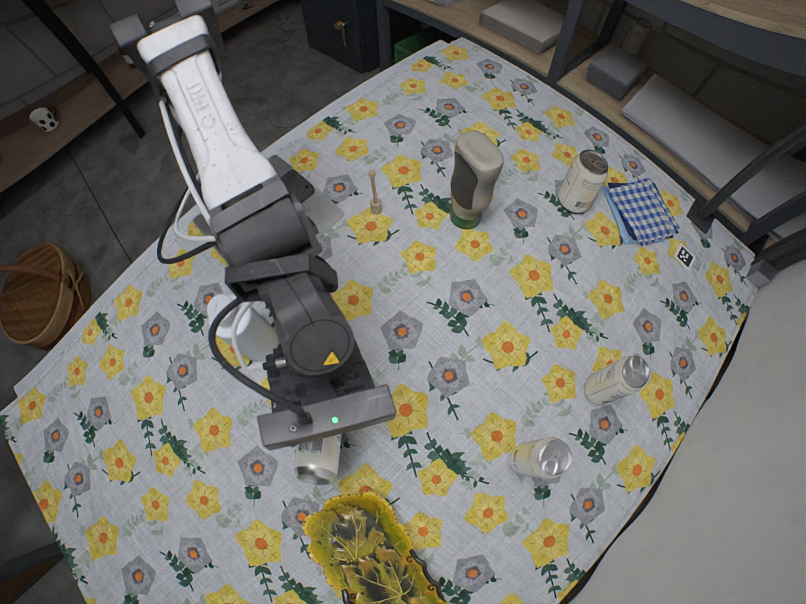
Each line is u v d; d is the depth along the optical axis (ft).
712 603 1.027
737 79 3.309
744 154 3.281
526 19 3.821
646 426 1.905
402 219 2.367
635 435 1.893
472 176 1.862
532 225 2.337
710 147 3.310
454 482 1.866
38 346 4.131
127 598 1.636
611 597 1.393
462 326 2.137
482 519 1.795
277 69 6.394
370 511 1.790
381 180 2.468
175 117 1.152
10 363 4.623
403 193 2.430
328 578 1.611
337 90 6.097
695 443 1.710
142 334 2.163
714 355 2.017
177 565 1.705
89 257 5.193
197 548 1.744
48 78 5.719
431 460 1.907
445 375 2.051
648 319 2.115
